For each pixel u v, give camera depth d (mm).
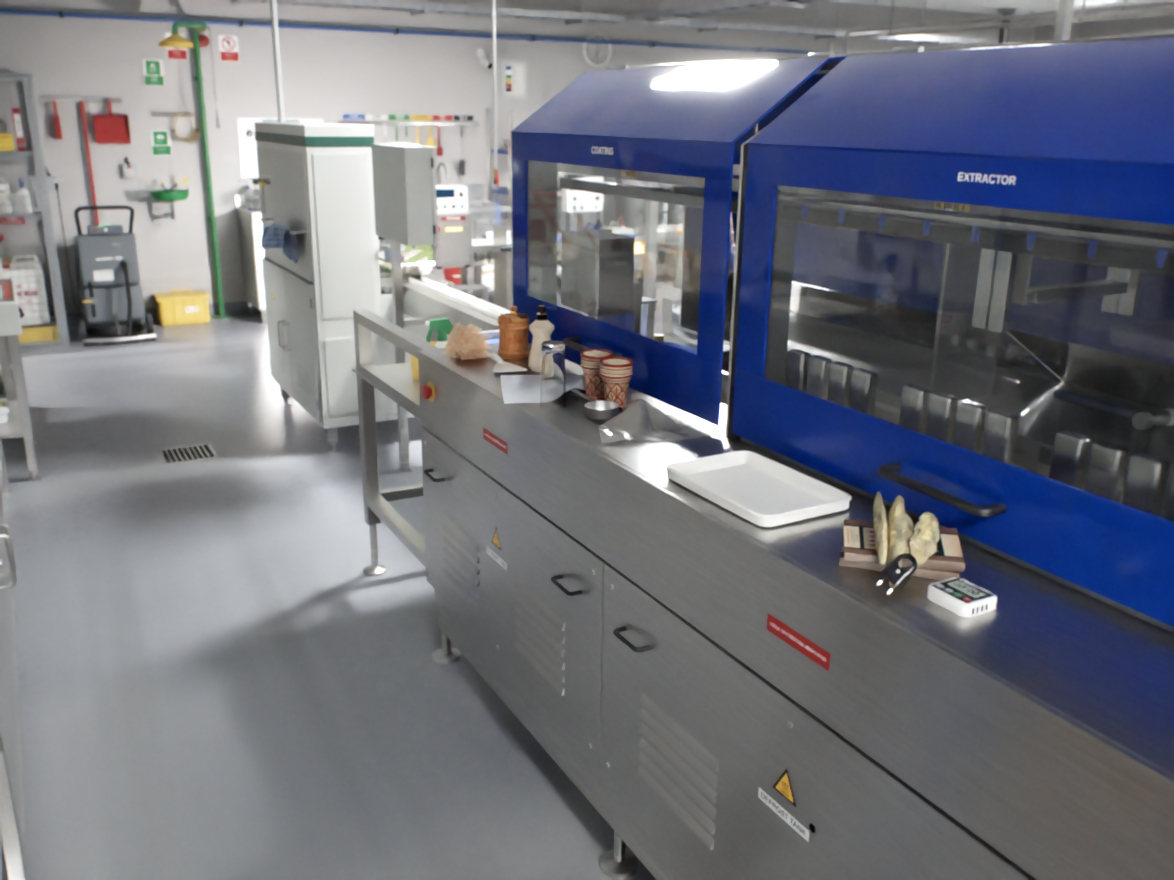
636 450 2139
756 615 1704
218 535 4268
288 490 4784
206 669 3247
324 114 8812
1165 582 1379
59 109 7867
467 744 2879
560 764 2547
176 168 8369
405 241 4555
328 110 8819
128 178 8177
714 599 1808
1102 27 12079
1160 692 1258
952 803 1371
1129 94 1456
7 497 4652
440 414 2911
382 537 4270
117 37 7924
